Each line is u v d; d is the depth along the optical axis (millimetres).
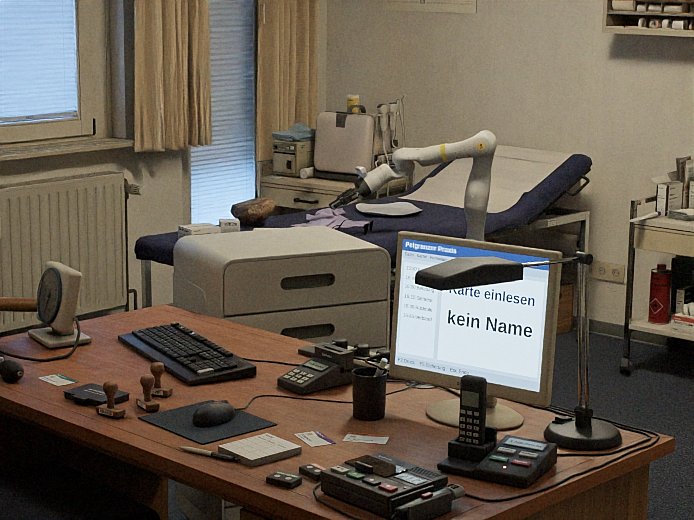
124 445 2812
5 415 3560
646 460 2810
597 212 6573
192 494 4207
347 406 3057
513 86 6770
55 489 3210
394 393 3154
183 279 4130
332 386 3182
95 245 6322
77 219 6225
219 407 2920
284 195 6848
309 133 6949
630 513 2854
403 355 3017
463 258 2607
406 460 2728
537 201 6099
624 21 6317
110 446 2845
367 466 2530
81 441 3018
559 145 6653
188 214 7009
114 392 2956
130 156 6569
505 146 6614
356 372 2998
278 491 2559
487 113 6889
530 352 2848
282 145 6912
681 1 5964
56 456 3694
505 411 2975
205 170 7079
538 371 2841
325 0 7431
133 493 3901
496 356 2892
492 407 2985
